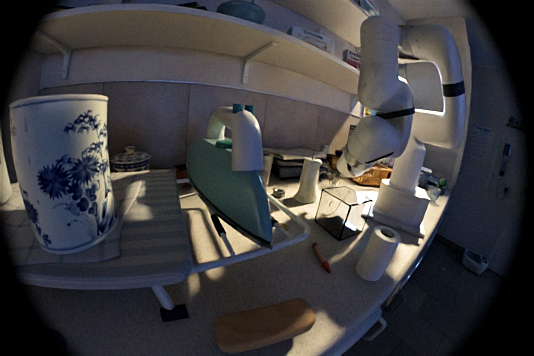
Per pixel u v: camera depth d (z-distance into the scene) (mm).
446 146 272
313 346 125
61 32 185
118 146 486
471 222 1232
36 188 67
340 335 136
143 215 179
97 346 73
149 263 118
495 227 913
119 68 417
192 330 131
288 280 216
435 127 279
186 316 138
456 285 885
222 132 331
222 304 170
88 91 378
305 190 453
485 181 1093
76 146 92
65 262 82
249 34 395
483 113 1044
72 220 93
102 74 392
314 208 435
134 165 369
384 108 286
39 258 68
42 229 73
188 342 117
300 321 129
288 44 437
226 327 118
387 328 733
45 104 61
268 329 120
